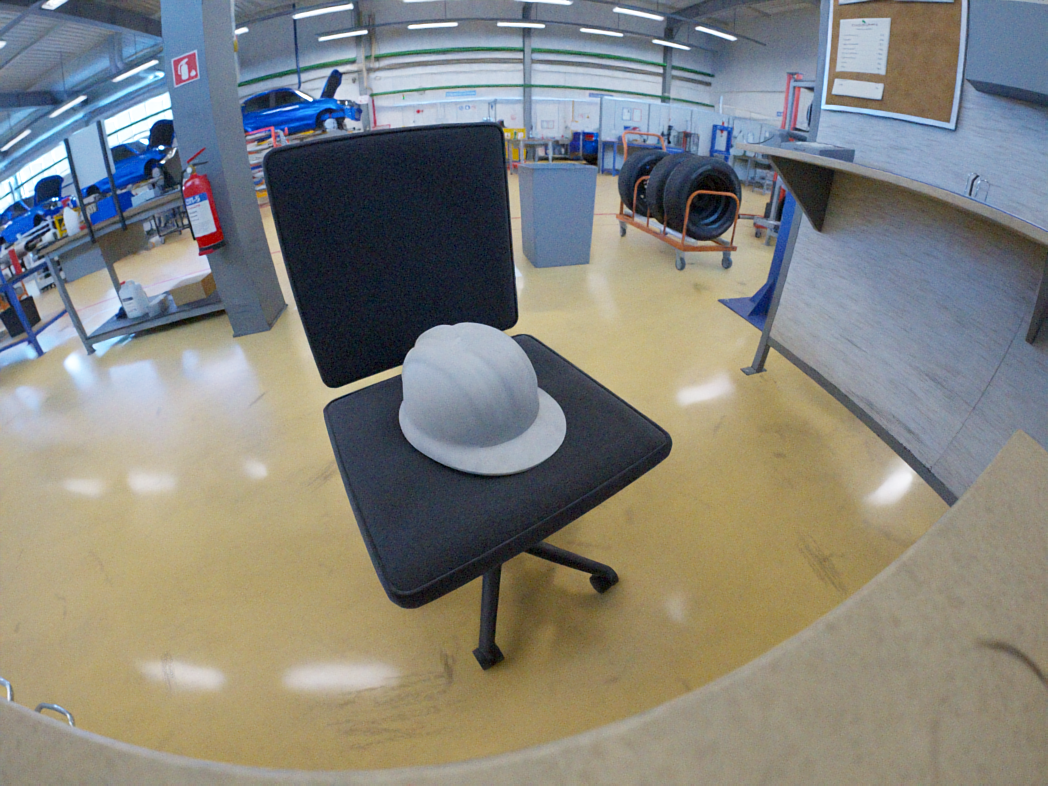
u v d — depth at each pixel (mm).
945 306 673
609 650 670
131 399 1332
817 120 913
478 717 555
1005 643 54
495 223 690
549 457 518
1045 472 105
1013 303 481
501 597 777
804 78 8819
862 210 868
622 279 2378
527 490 473
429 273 657
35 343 1729
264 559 797
